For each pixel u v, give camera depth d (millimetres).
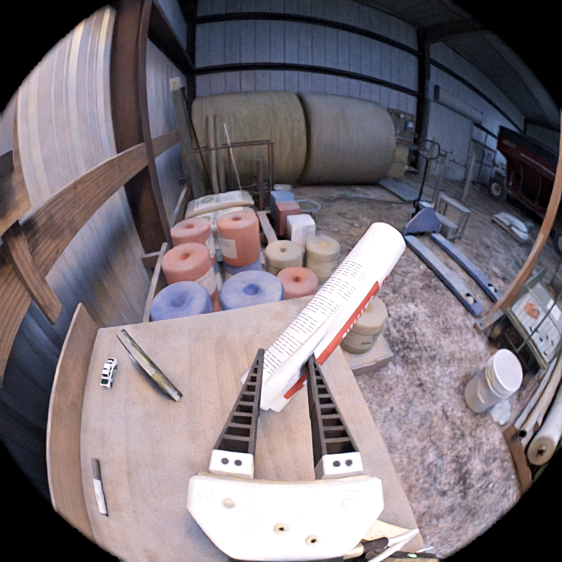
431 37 2303
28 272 242
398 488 230
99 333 474
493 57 1761
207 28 2306
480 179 6289
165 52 1461
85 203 493
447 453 781
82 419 288
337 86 3806
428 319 1577
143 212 1337
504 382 874
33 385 283
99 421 299
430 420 979
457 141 4852
